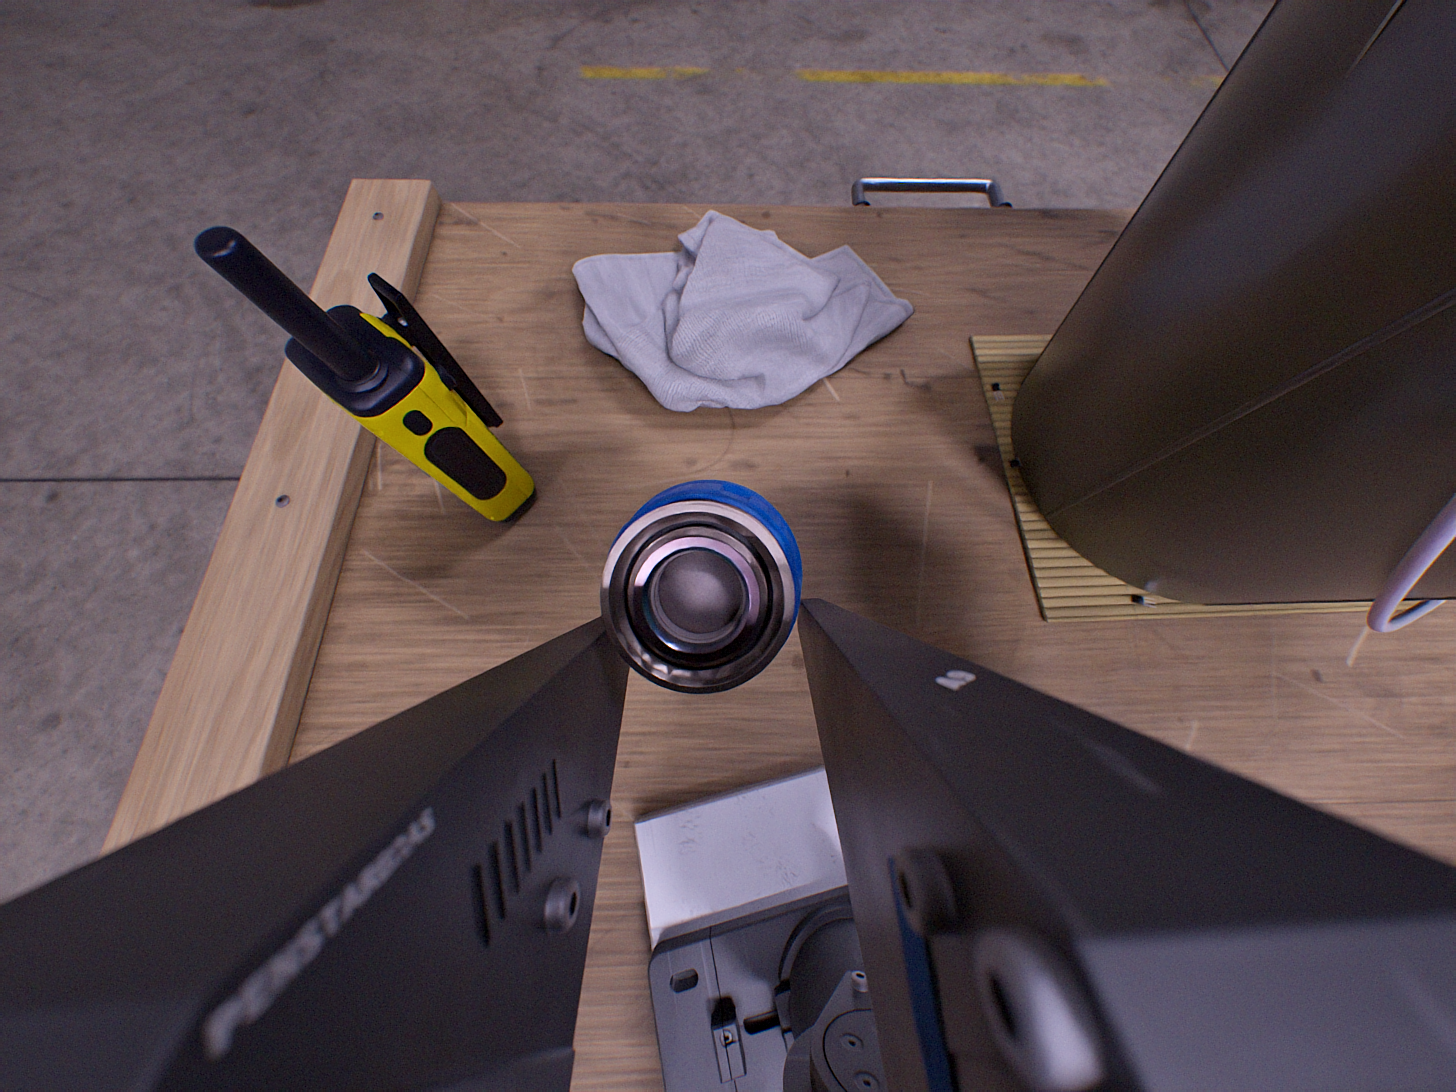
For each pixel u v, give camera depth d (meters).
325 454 0.298
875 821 0.056
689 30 1.775
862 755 0.060
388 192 0.379
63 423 1.148
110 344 1.230
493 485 0.258
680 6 1.828
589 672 0.082
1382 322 0.132
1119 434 0.228
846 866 0.076
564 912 0.058
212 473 1.112
